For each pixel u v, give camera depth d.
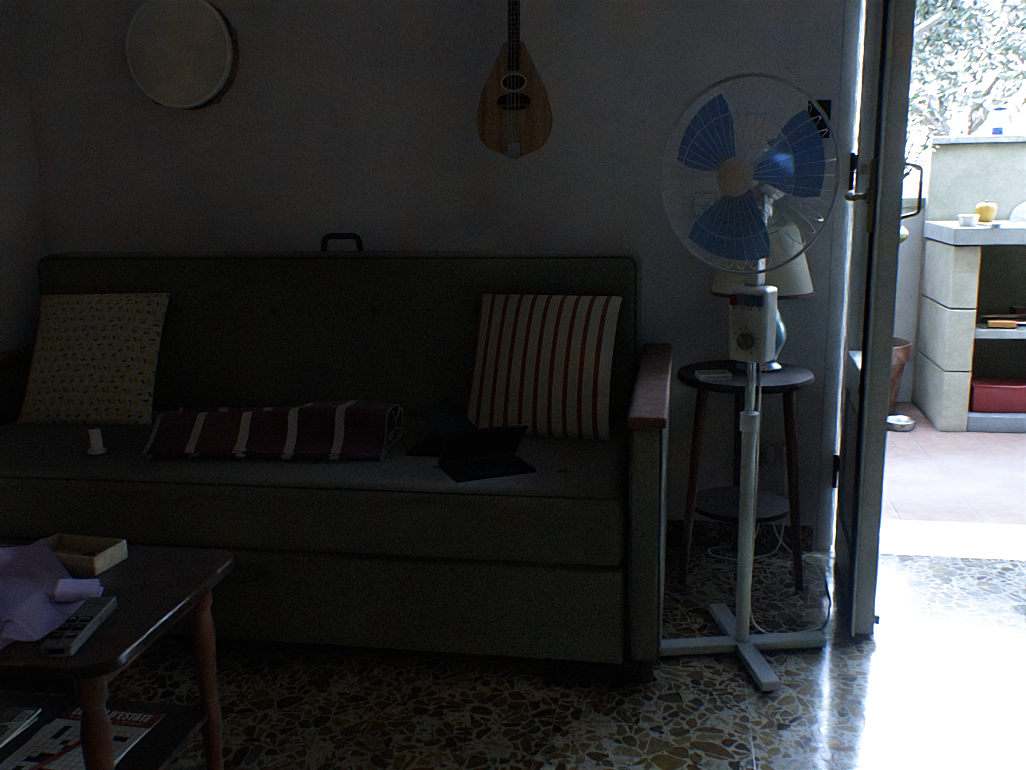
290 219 2.994
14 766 1.675
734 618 2.438
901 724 2.022
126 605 1.609
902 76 2.111
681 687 2.178
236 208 3.016
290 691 2.192
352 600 2.232
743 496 2.241
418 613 2.210
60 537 1.841
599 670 2.257
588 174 2.814
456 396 2.784
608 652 2.152
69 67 3.009
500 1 2.753
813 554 2.907
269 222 3.007
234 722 2.073
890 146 2.146
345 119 2.899
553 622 2.159
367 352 2.801
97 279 2.894
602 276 2.641
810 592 2.650
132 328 2.783
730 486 2.941
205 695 1.835
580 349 2.530
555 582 2.138
